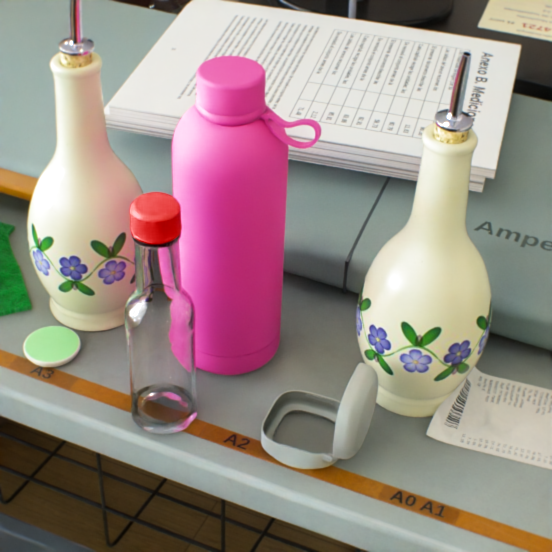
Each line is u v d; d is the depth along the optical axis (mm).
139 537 1723
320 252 829
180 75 905
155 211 635
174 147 686
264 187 683
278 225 714
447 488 704
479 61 943
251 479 706
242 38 960
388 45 959
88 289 773
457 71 621
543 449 731
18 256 875
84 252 753
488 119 867
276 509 709
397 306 695
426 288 685
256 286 729
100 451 752
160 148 902
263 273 726
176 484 1810
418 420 750
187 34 963
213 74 660
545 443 736
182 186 690
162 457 727
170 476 736
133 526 1740
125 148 905
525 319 783
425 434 740
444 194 660
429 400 744
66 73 698
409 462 720
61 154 739
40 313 823
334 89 895
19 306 822
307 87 896
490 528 679
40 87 960
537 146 886
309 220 844
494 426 747
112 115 870
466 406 761
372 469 715
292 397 749
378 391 756
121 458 747
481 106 883
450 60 942
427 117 866
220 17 991
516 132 902
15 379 768
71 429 751
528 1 1215
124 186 756
